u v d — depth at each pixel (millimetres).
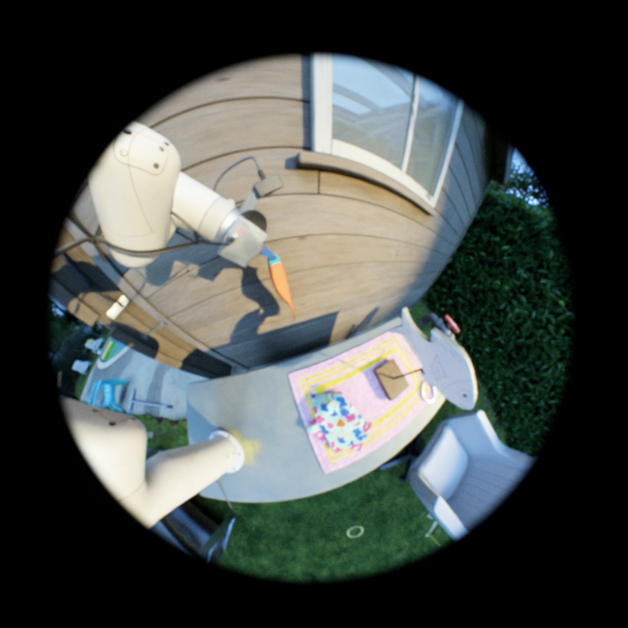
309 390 265
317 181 162
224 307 360
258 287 361
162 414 421
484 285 463
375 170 129
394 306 1003
